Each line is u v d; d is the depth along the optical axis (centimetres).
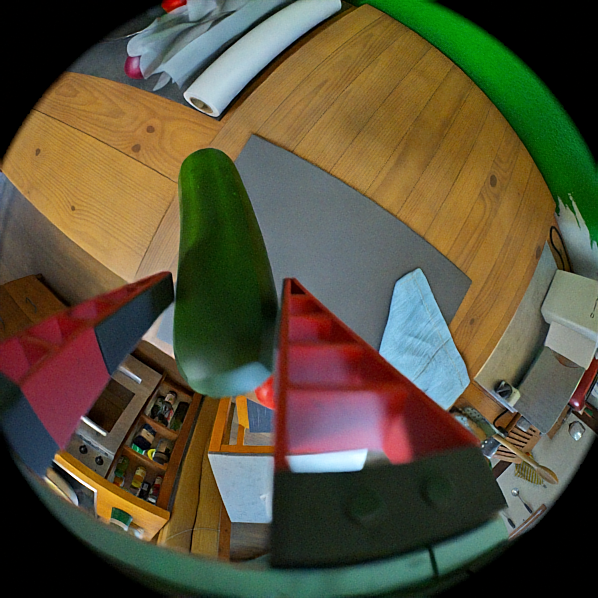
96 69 18.7
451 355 35.9
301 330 6.6
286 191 27.2
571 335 30.3
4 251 94.5
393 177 28.2
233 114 24.1
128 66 17.6
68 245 107.4
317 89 24.1
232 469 59.8
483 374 40.7
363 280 30.9
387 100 25.1
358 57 22.8
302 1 16.5
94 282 116.1
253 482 62.2
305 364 5.3
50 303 97.7
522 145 27.8
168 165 27.4
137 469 73.1
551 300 36.4
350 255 29.9
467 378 38.0
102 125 23.4
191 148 27.2
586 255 32.1
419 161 27.8
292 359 5.3
